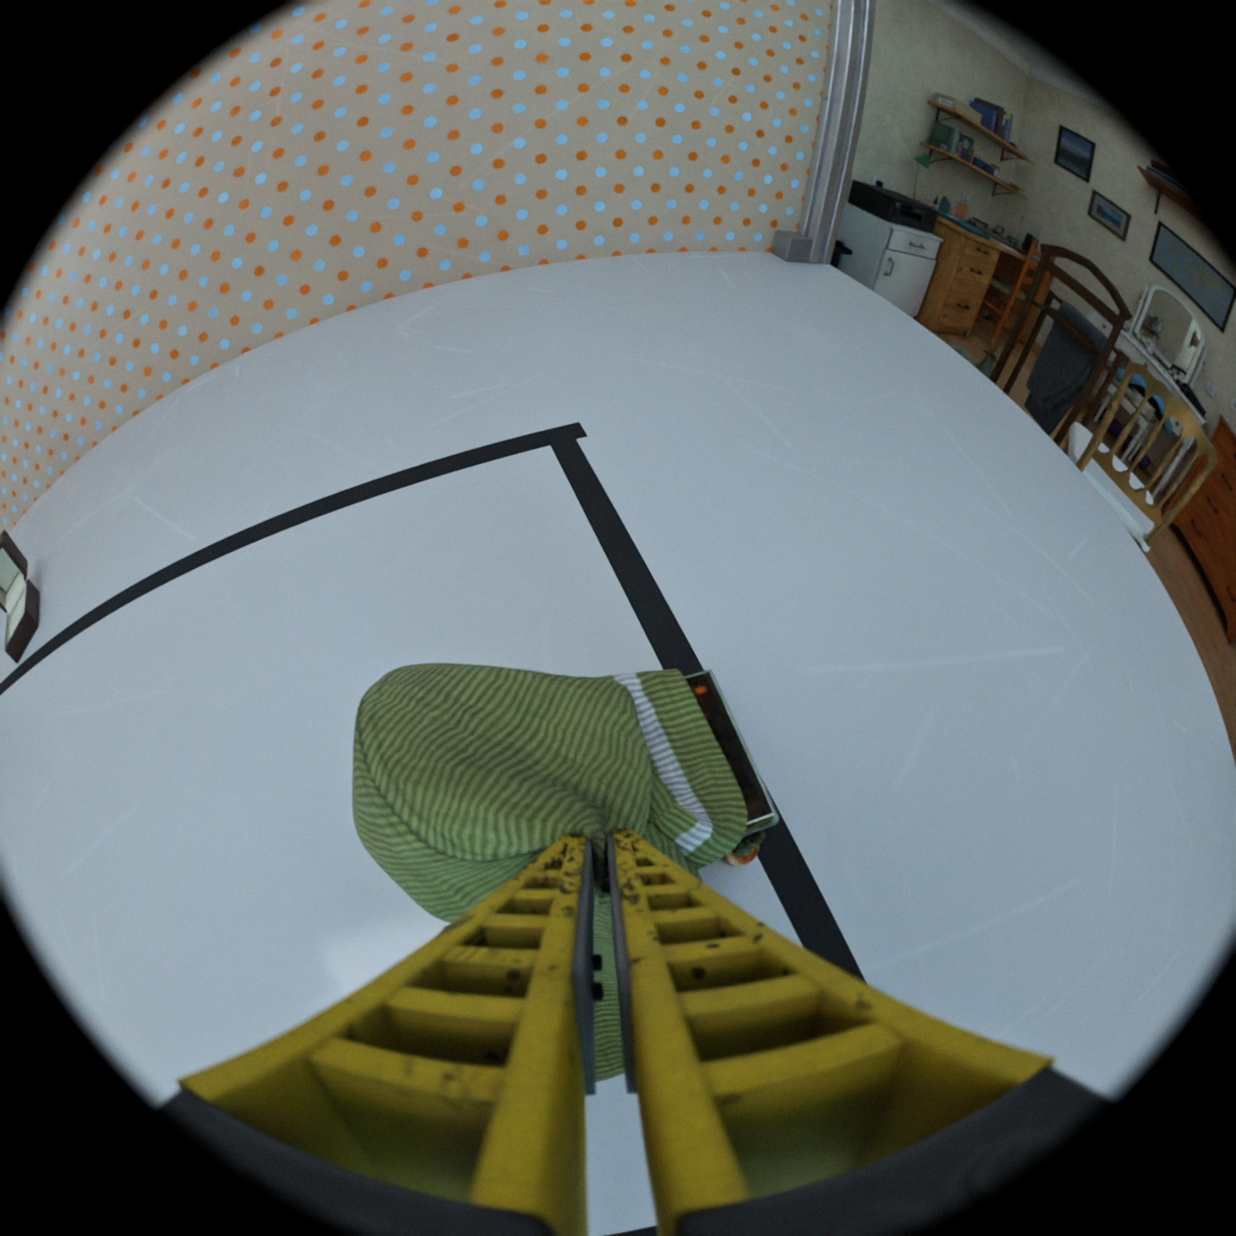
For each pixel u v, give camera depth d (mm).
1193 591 1474
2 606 162
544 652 225
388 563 248
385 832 98
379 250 393
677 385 347
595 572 251
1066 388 1285
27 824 109
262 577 240
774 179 468
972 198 2144
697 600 244
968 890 167
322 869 163
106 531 257
